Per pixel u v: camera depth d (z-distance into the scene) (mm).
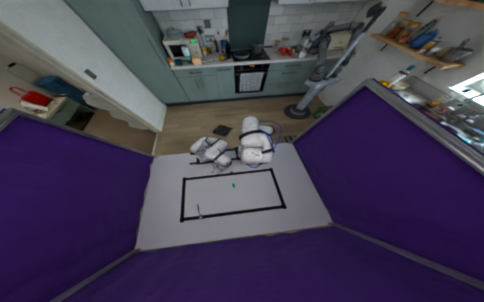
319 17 1639
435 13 1085
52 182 449
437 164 329
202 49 1731
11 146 381
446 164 315
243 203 829
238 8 1475
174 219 786
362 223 579
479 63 939
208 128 2170
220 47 1865
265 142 426
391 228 466
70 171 501
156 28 1476
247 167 970
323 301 313
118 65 1486
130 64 1585
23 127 408
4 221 348
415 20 1198
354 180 574
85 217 522
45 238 413
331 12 1603
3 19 708
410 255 404
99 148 630
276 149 1055
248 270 453
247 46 1894
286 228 750
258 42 1726
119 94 1428
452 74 1056
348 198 633
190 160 1012
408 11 1230
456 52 945
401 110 362
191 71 1767
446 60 1004
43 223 412
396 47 1228
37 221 402
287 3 1314
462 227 309
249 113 2357
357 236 598
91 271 507
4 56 1689
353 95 501
